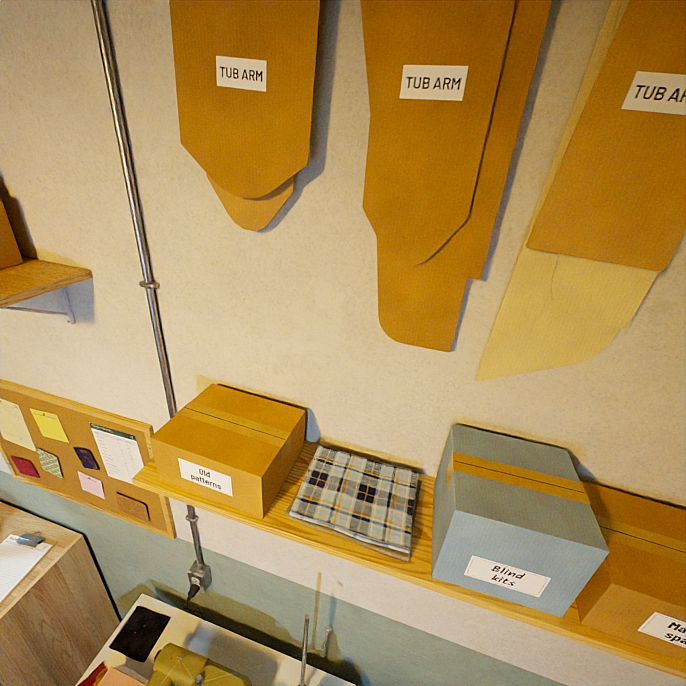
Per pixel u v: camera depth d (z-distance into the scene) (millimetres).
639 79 448
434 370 769
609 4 464
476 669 1220
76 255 923
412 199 584
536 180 570
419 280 663
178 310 904
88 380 1141
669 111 452
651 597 562
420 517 796
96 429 1224
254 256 775
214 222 767
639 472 736
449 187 561
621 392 676
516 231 609
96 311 992
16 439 1427
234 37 557
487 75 489
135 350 1016
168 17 620
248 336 876
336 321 786
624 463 736
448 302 666
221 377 964
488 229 582
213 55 576
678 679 963
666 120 457
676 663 596
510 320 647
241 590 1462
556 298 598
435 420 825
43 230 918
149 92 686
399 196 588
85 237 888
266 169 631
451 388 777
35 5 676
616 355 649
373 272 713
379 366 805
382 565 698
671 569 603
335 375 851
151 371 1035
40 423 1316
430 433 845
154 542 1500
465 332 713
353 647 1400
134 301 934
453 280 645
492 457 701
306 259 743
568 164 506
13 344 1173
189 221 783
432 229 595
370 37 517
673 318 598
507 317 646
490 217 574
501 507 602
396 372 799
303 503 765
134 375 1065
